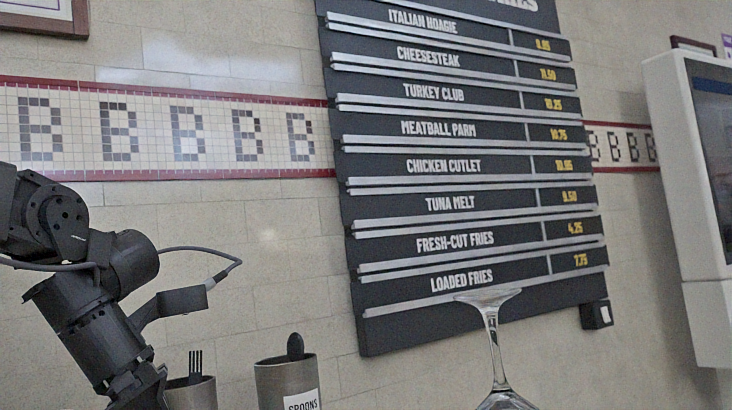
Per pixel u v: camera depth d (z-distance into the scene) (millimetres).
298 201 1049
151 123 914
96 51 888
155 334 865
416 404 1122
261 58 1057
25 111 813
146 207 890
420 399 1130
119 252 548
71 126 845
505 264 1278
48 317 502
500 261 1260
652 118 1672
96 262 503
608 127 1702
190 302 537
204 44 996
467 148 1281
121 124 887
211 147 966
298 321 1007
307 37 1126
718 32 2316
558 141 1476
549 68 1510
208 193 952
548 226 1390
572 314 1453
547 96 1482
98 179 853
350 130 1092
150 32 943
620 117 1758
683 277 1616
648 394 1585
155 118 920
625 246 1649
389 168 1132
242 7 1053
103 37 898
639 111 1833
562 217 1417
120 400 489
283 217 1026
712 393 1786
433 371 1161
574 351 1432
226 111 994
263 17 1075
